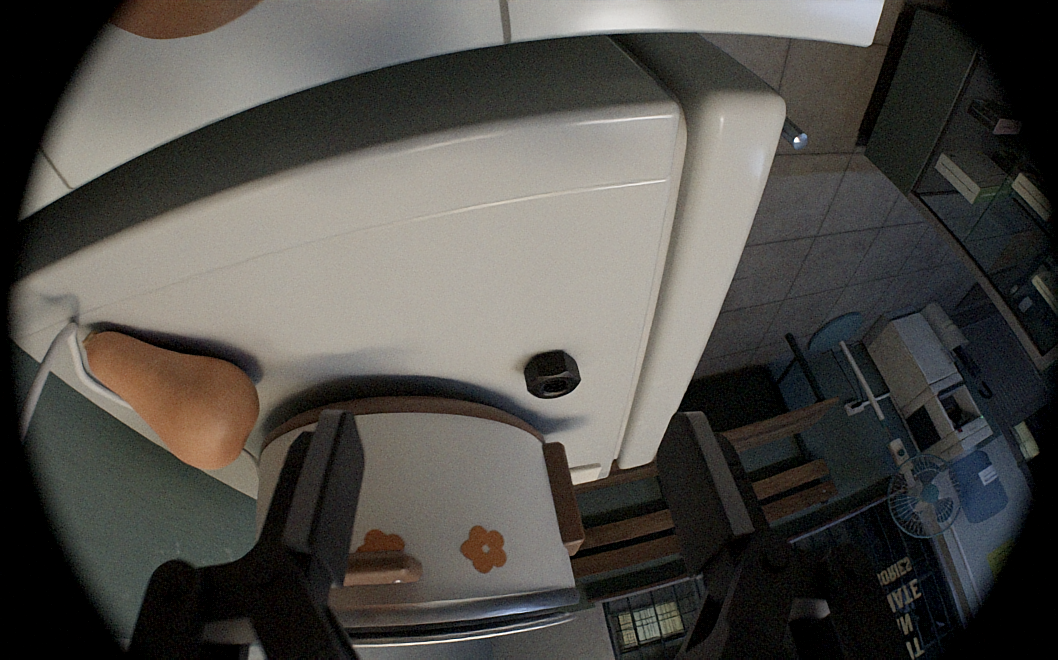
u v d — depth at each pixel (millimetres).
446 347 268
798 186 1300
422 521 228
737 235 239
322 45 120
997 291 731
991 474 1524
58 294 161
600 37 219
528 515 270
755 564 71
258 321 218
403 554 188
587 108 164
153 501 314
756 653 52
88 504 235
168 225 156
